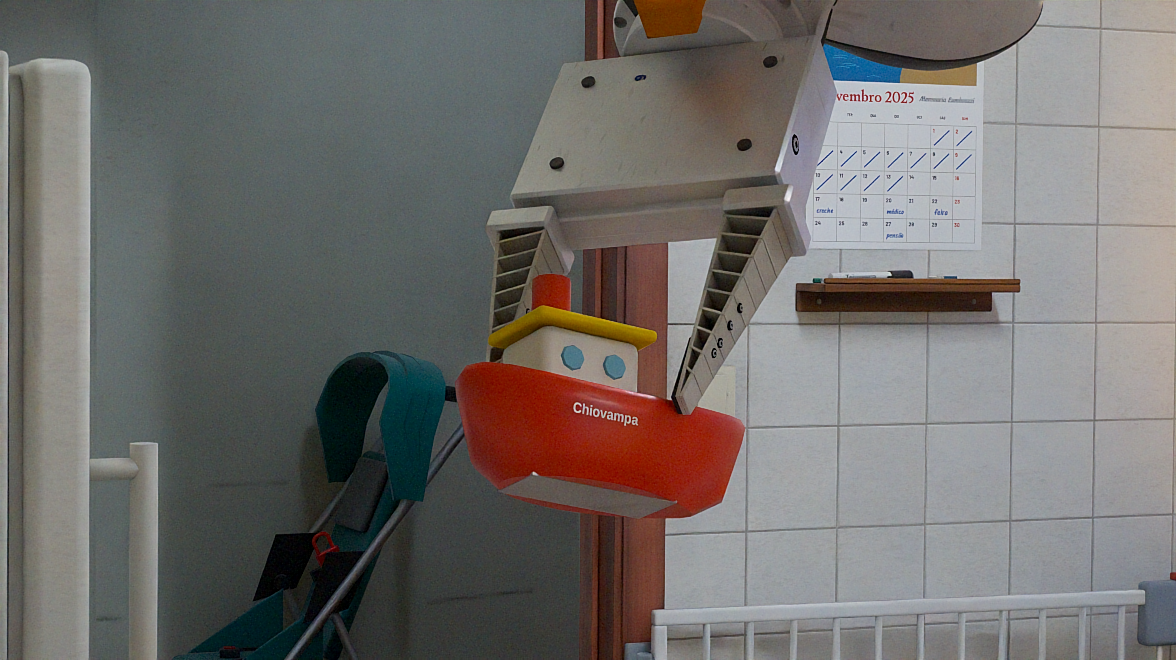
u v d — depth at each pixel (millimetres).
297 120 5531
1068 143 3930
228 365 5487
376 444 5528
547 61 5763
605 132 1062
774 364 3736
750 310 983
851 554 3799
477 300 5714
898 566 3832
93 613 4880
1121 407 3986
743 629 3730
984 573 3894
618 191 1033
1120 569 3995
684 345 3676
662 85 1073
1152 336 4005
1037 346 3919
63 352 1951
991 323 3886
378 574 5641
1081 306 3949
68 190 1948
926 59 1162
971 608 3787
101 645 5395
